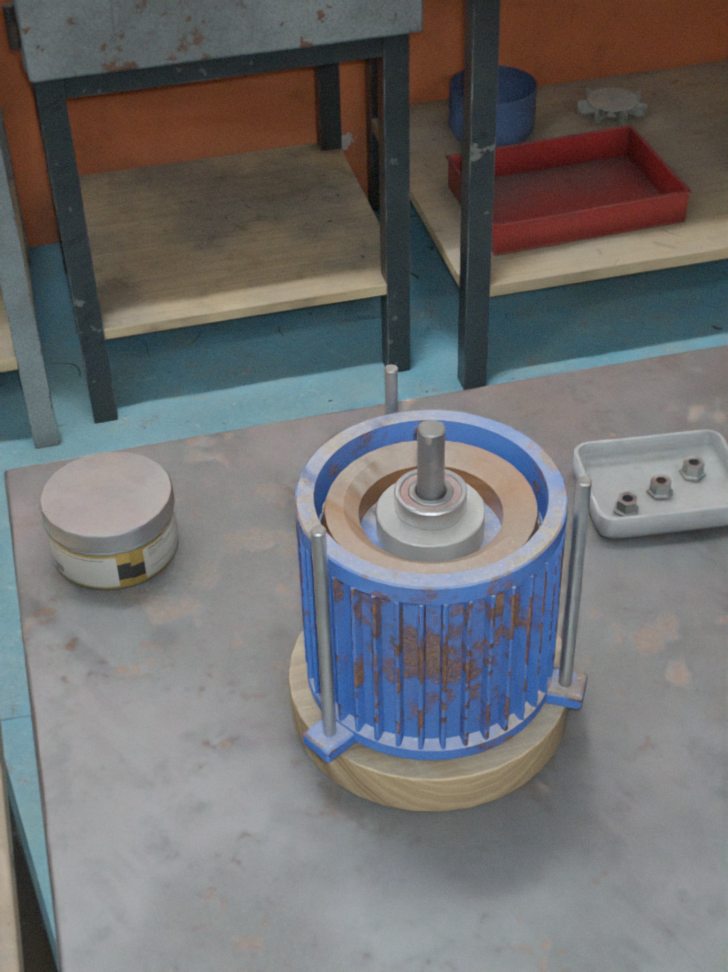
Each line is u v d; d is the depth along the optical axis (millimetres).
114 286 2462
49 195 2846
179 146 2848
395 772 850
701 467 1069
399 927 807
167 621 985
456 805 862
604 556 1022
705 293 2726
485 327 2449
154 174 2742
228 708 927
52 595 1006
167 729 916
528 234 2459
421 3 2093
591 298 2723
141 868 840
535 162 2659
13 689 2040
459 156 2607
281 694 935
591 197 2594
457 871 833
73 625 985
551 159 2664
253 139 2877
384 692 830
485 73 2158
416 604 778
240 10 2035
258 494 1079
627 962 788
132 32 2018
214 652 963
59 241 2912
